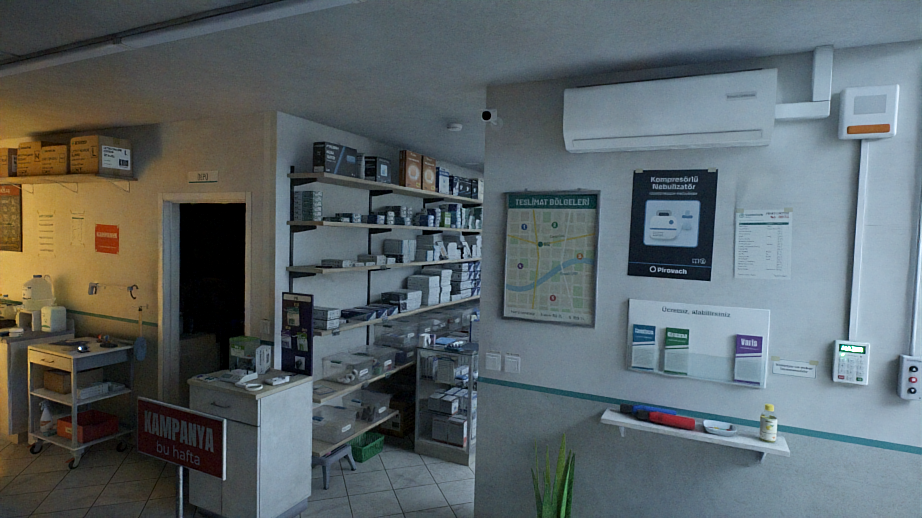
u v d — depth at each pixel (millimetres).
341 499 3466
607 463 2507
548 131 2585
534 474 2434
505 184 2694
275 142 3443
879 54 2002
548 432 2633
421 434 4292
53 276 4670
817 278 2112
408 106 3208
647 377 2414
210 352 4581
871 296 2036
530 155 2630
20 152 4341
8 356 4096
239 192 3586
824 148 2088
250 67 2518
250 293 3572
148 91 3026
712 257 2279
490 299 2751
